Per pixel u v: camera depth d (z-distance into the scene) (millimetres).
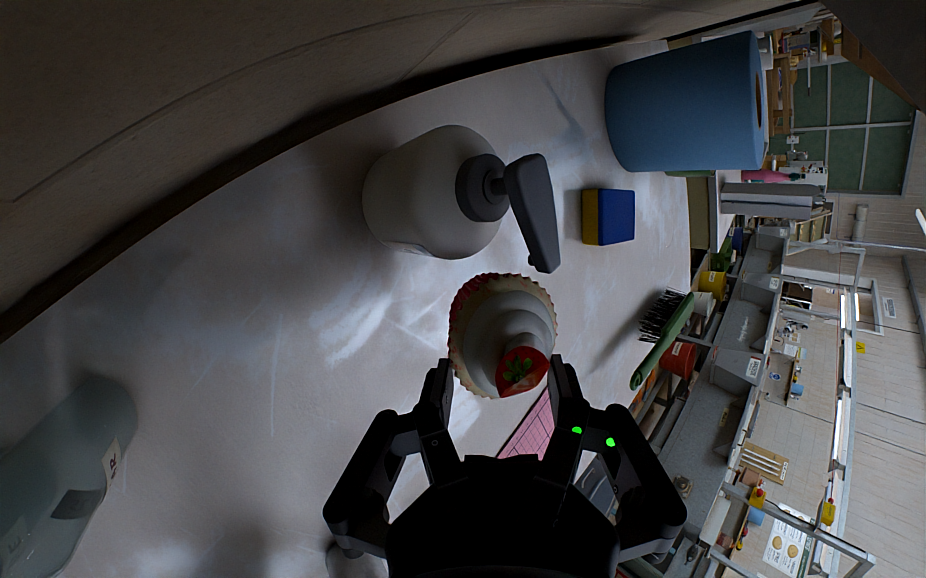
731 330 2220
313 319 239
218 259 193
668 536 85
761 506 1205
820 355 3942
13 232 77
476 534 95
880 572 1746
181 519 192
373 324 267
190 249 181
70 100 53
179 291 180
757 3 380
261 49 100
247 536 225
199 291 188
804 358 4096
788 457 3206
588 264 425
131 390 167
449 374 183
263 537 234
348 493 113
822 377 3666
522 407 392
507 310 165
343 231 241
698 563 1268
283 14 86
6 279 100
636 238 501
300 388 240
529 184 136
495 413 366
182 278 181
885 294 3858
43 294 162
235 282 202
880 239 4396
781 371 4208
